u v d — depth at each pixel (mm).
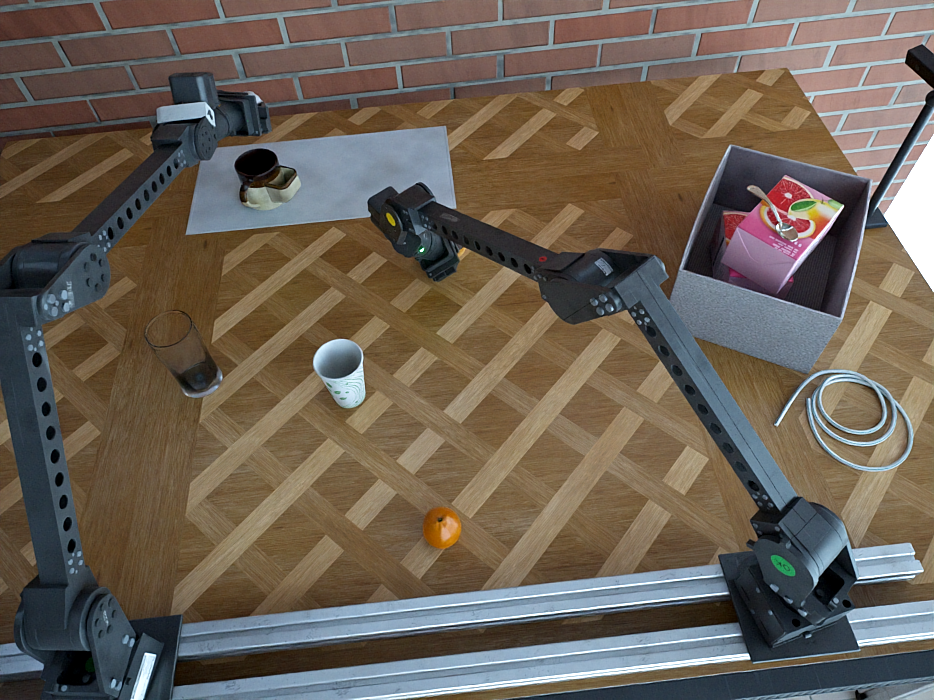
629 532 1022
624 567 993
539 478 1079
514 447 1113
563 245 1370
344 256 1377
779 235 1101
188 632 926
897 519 1017
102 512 1076
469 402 1166
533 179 1488
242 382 1209
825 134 1536
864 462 1072
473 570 999
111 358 1252
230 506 1073
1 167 1588
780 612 842
